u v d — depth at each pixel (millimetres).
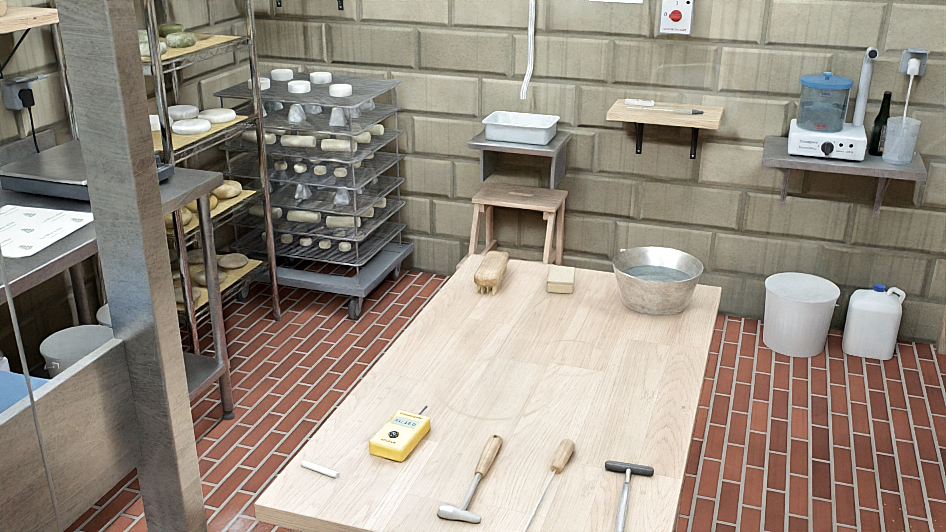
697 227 3820
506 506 1401
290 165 3898
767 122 3569
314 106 3808
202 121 3293
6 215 2485
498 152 3973
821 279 3668
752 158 3640
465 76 3889
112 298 987
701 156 3701
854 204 3583
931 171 3449
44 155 2757
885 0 3279
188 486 1084
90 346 2791
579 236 4003
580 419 1624
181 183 2757
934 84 3333
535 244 4085
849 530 2654
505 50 3790
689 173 3743
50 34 2980
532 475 1473
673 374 1770
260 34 4119
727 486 2840
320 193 3904
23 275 2134
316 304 4006
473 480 1442
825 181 3585
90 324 3227
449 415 1633
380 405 1663
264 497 1418
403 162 4138
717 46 3520
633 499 1419
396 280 4243
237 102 4071
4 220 2449
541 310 2023
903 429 3135
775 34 3438
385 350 3627
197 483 1101
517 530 1351
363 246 3937
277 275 3788
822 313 3511
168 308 1000
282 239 3947
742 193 3706
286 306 3986
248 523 2667
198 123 3267
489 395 1696
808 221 3665
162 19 3470
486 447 1514
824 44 3398
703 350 1859
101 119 901
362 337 3727
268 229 3686
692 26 3502
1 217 2470
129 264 961
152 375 1012
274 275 3769
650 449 1541
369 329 3792
